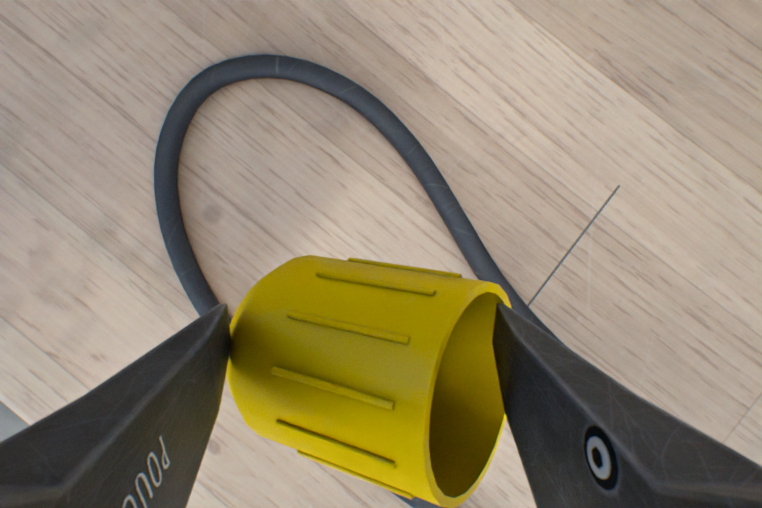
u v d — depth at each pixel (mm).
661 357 209
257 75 211
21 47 218
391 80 217
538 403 102
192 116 212
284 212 213
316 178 214
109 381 93
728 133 215
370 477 118
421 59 217
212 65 217
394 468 106
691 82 217
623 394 91
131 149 215
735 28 218
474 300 131
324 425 113
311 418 115
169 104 216
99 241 212
